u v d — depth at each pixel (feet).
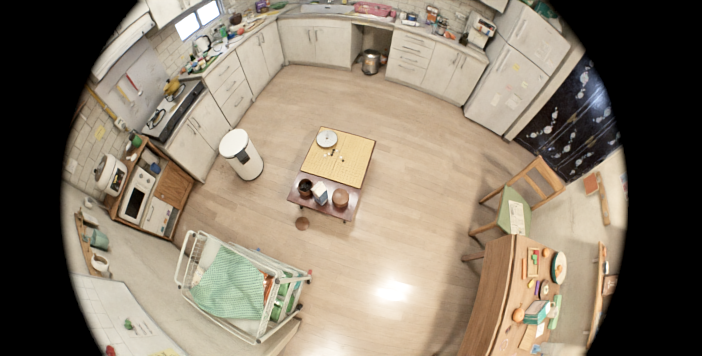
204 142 4.874
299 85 6.980
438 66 5.442
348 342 4.178
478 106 5.745
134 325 0.782
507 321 2.157
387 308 4.486
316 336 4.219
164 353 0.816
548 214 3.433
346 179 4.663
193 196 5.389
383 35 6.437
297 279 3.172
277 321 3.079
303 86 6.952
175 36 2.836
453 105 6.864
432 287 4.641
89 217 1.202
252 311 2.254
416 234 5.120
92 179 1.847
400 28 4.541
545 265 2.436
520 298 2.275
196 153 4.683
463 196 5.505
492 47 3.897
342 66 6.961
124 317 0.735
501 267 2.795
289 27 5.473
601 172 1.399
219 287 2.368
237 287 2.294
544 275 2.365
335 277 4.748
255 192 5.455
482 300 2.974
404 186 5.570
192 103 3.843
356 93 6.807
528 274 2.371
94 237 1.107
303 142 6.016
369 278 4.747
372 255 4.939
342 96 6.735
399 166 5.780
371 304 4.525
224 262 2.530
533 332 1.932
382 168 5.745
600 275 0.943
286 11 5.043
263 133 6.157
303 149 5.929
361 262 4.879
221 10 3.848
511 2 1.942
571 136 3.796
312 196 4.575
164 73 3.306
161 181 3.880
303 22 5.197
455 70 5.250
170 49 2.983
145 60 2.317
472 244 5.008
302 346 4.105
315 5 5.334
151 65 2.640
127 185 2.830
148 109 3.346
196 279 2.237
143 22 1.200
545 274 2.370
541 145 5.447
